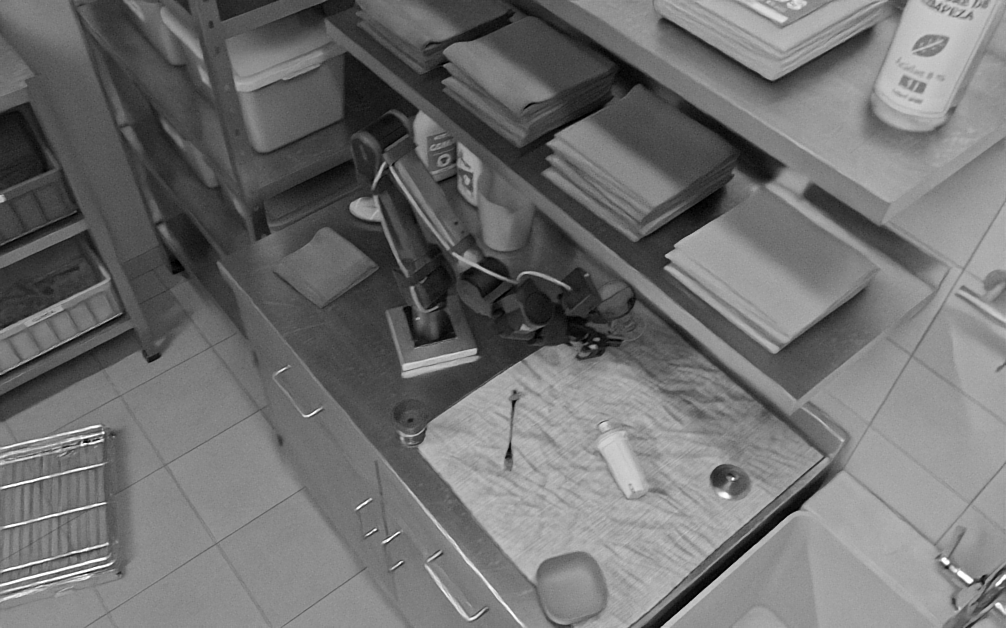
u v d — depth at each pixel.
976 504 1.340
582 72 1.384
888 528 1.460
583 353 1.472
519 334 1.452
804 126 0.910
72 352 2.550
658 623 1.402
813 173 0.894
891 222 1.219
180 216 2.893
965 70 0.844
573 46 1.429
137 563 2.342
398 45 1.524
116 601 2.276
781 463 1.512
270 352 1.885
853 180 0.859
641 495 1.457
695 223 1.279
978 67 0.980
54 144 2.123
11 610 2.258
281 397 2.022
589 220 1.281
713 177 1.276
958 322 1.210
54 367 2.542
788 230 1.217
